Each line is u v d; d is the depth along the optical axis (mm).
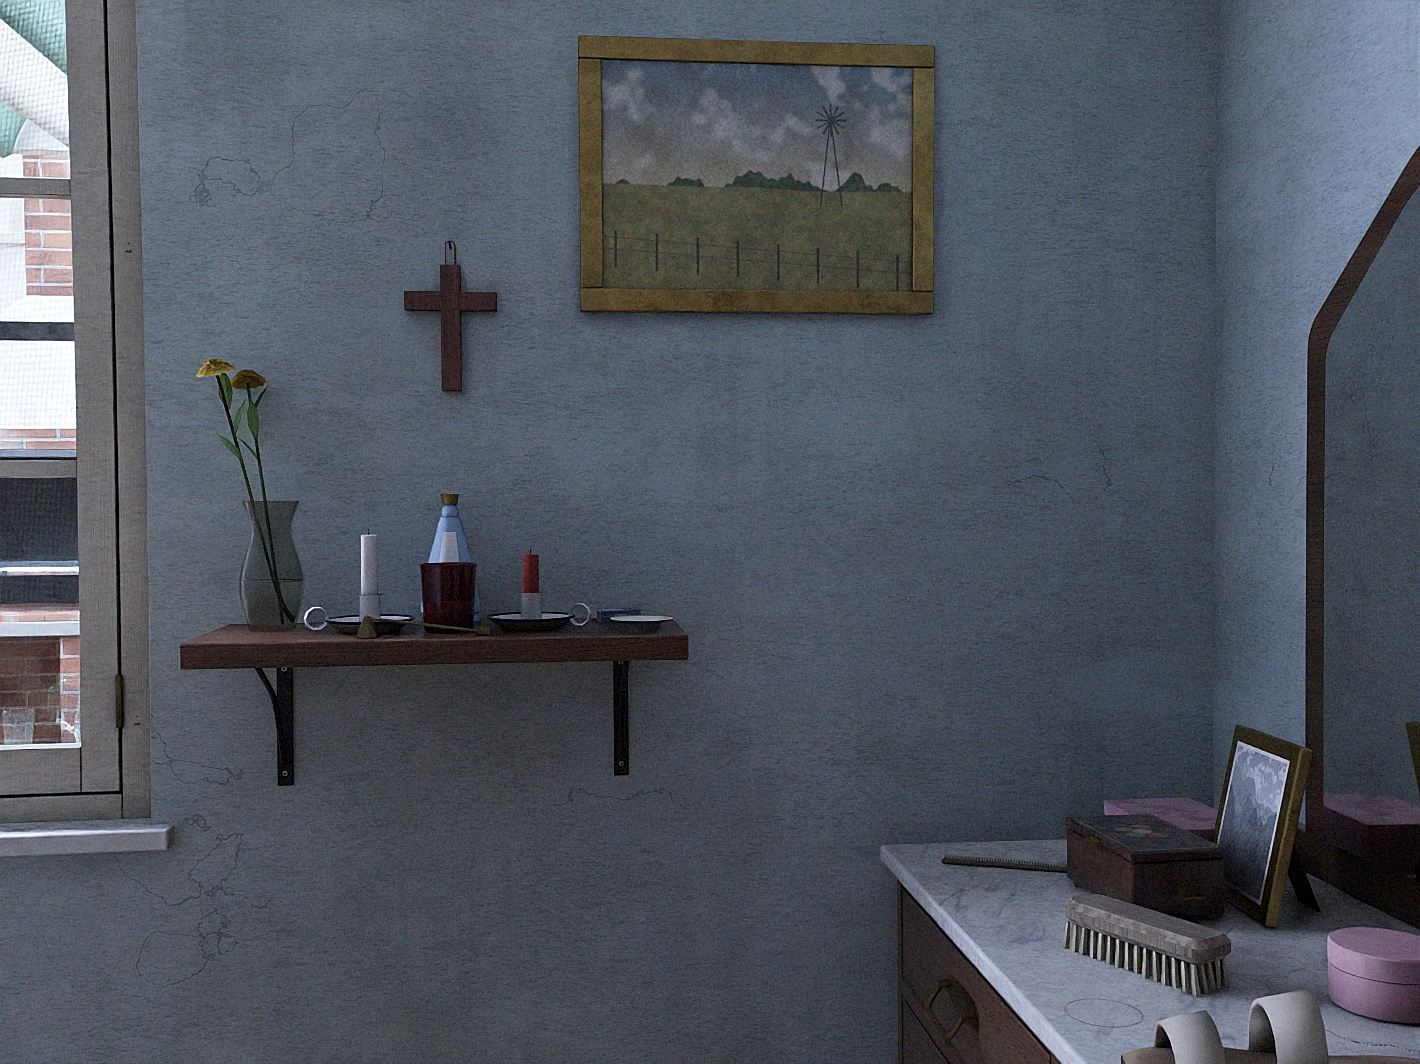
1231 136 1894
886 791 1907
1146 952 1301
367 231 1813
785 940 1897
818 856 1899
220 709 1808
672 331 1859
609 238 1834
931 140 1873
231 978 1818
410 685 1833
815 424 1884
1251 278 1841
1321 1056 1031
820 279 1866
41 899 1790
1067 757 1934
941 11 1888
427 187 1820
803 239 1862
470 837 1847
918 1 1884
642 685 1867
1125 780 1944
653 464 1861
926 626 1907
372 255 1814
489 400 1835
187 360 1792
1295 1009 1054
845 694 1897
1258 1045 1112
